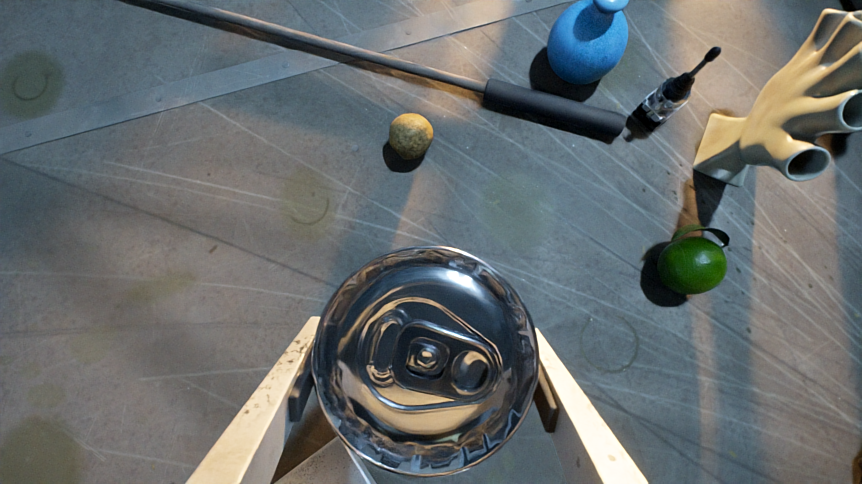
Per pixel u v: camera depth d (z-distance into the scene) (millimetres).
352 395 92
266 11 469
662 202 421
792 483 369
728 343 393
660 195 422
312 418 384
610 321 398
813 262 408
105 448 381
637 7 465
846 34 303
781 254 409
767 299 401
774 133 335
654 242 413
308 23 466
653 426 380
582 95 445
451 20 464
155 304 406
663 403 384
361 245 416
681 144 433
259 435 69
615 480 65
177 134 441
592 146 434
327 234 418
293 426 383
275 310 404
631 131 436
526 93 420
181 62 458
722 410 382
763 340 394
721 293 403
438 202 423
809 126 310
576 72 405
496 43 458
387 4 470
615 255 411
